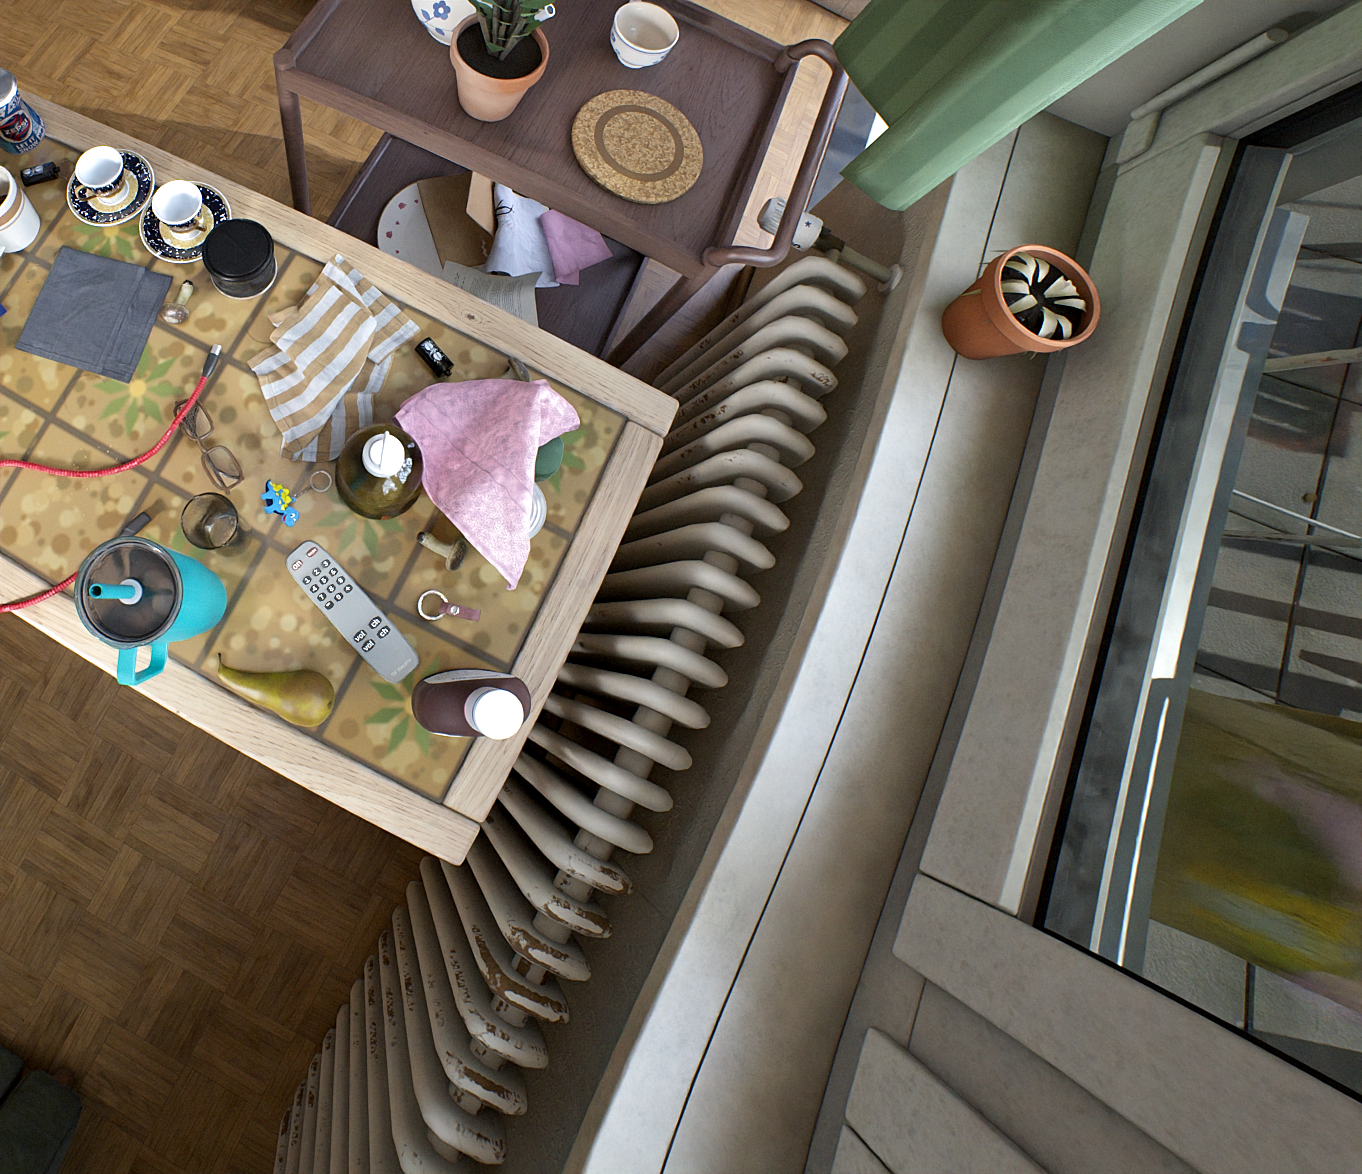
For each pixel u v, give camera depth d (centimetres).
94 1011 127.2
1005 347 64.9
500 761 78.7
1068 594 53.6
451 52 83.9
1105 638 52.1
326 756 78.7
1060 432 62.0
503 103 87.5
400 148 158.2
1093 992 40.9
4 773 137.9
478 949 75.1
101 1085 124.0
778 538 91.5
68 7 183.6
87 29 181.6
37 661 143.5
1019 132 77.8
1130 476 55.7
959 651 63.2
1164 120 68.8
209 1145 121.8
